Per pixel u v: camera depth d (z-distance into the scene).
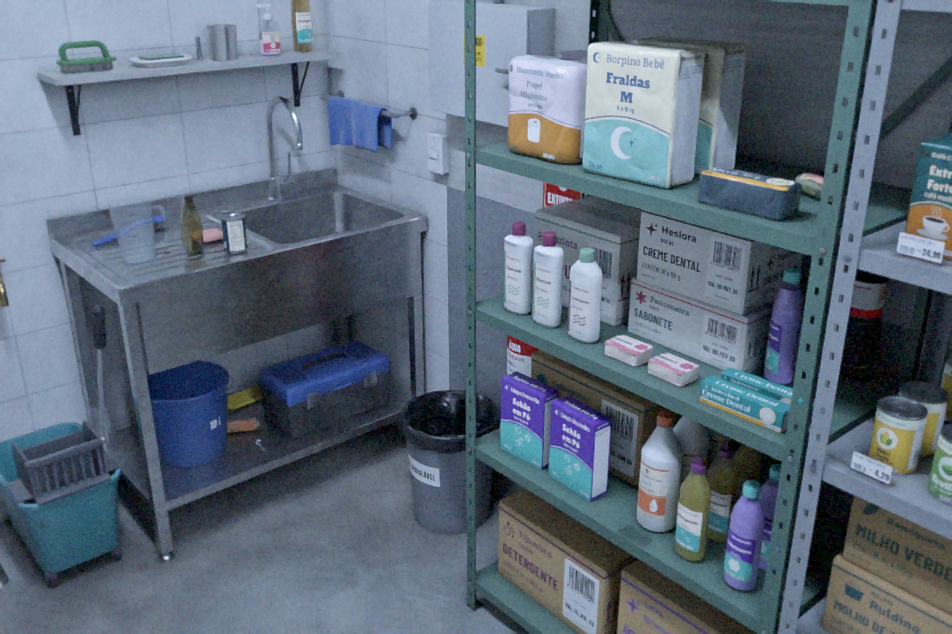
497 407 2.839
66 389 2.908
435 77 2.589
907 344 1.812
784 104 1.895
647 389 1.810
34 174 2.659
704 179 1.611
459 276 2.903
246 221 3.030
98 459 2.545
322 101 3.207
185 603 2.545
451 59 2.516
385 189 3.102
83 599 2.560
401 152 2.978
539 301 2.057
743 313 1.797
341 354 3.116
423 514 2.843
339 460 3.232
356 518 2.913
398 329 3.259
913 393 1.552
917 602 1.551
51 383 2.870
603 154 1.792
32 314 2.771
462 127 2.709
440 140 2.753
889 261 1.364
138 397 2.495
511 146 1.988
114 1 2.664
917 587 1.554
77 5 2.603
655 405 2.093
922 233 1.368
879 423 1.504
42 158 2.661
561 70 1.831
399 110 2.929
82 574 2.659
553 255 1.996
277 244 2.682
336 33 3.095
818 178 1.652
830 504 2.051
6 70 2.533
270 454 2.891
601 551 2.225
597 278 1.929
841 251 1.416
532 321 2.102
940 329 1.754
